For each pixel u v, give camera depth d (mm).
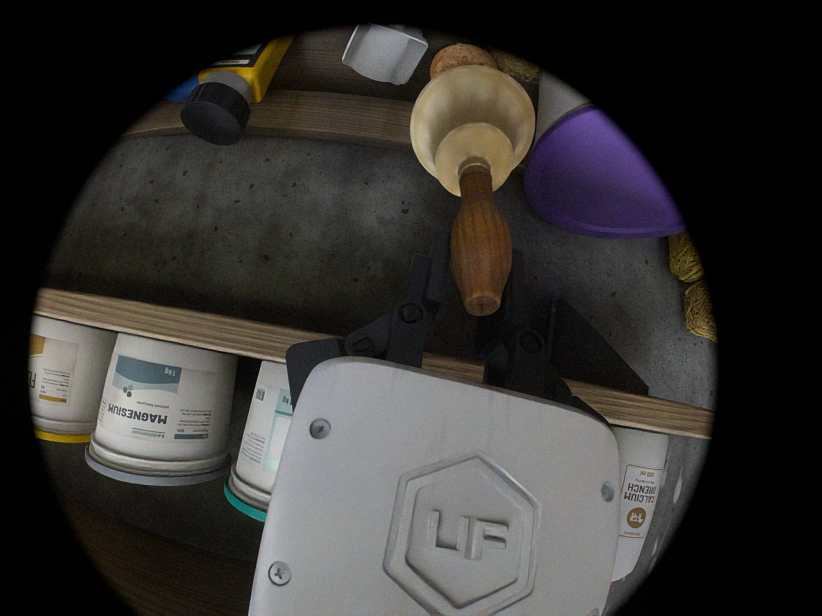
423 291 119
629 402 189
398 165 429
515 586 64
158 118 416
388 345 105
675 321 413
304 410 79
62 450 413
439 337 416
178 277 425
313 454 74
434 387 82
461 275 111
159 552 360
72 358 266
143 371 239
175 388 249
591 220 360
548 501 73
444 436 77
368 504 70
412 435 76
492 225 110
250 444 246
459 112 148
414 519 70
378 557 65
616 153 242
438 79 156
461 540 68
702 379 407
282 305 420
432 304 111
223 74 251
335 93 413
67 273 429
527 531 70
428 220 424
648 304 415
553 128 239
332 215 426
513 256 121
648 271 417
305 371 104
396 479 72
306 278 422
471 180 137
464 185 139
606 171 271
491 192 135
